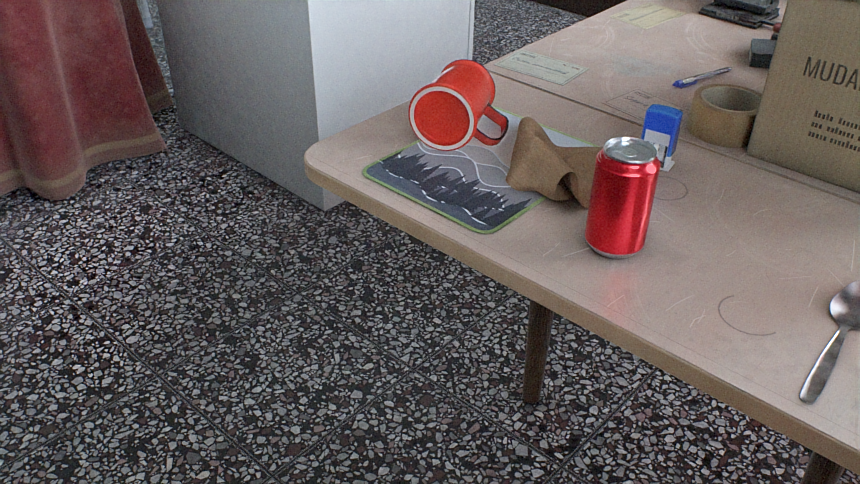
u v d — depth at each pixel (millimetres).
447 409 1694
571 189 957
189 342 1854
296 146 2270
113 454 1585
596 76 1274
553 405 1708
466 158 1050
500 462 1582
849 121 961
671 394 1739
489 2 3836
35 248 2148
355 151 1065
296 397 1717
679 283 840
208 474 1548
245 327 1899
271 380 1757
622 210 829
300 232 2227
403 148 1070
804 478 1303
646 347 771
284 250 2156
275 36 2114
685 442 1630
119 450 1593
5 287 2010
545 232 915
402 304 1977
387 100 2315
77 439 1614
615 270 858
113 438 1618
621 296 822
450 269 2097
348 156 1054
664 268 862
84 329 1885
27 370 1772
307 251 2153
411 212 947
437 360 1816
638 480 1550
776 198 980
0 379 1748
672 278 847
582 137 1104
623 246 855
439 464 1576
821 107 976
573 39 1405
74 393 1717
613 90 1231
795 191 994
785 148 1028
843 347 763
